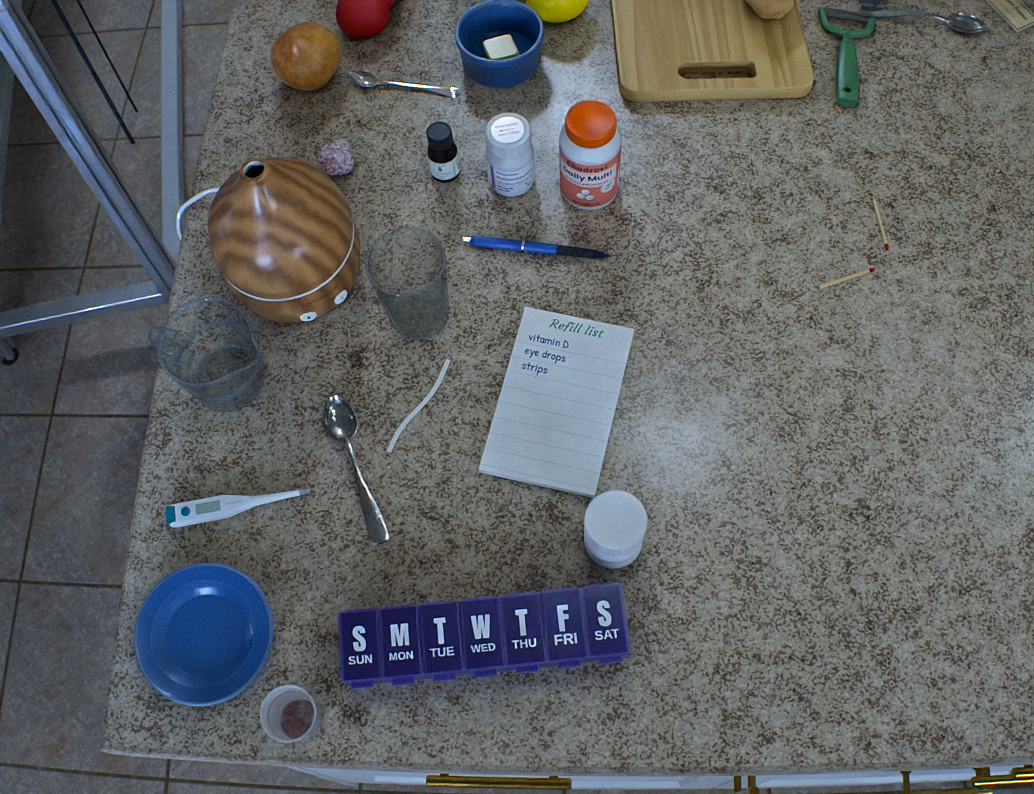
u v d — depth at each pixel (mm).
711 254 979
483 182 1022
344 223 910
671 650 832
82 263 2091
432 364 944
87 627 1781
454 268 983
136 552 882
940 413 904
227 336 964
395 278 982
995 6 1096
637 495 886
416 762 803
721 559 860
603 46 1088
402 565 869
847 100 1036
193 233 1013
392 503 892
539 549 870
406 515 887
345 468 906
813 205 997
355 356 950
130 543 886
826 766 789
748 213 996
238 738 815
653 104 1054
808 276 965
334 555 875
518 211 1006
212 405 936
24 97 2290
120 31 2357
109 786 1667
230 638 842
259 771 1672
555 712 815
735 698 813
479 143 1042
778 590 847
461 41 1050
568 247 976
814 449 896
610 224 996
